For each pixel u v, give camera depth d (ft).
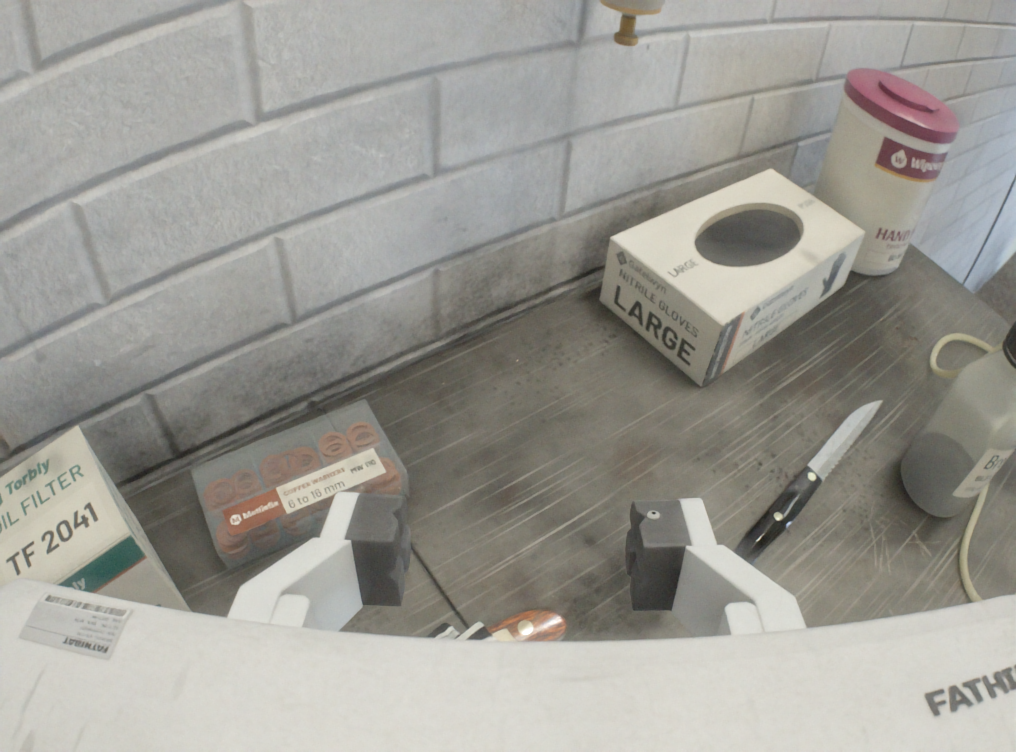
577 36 1.420
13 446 1.157
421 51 1.228
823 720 0.258
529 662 0.298
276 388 1.571
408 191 1.444
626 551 0.482
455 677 0.288
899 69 2.413
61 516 0.994
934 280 2.204
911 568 1.415
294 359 1.551
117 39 0.848
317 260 1.414
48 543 0.954
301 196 1.286
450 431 1.626
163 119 0.997
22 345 1.054
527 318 1.900
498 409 1.680
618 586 1.381
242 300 1.354
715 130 1.946
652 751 0.252
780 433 1.679
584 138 1.653
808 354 1.882
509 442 1.616
